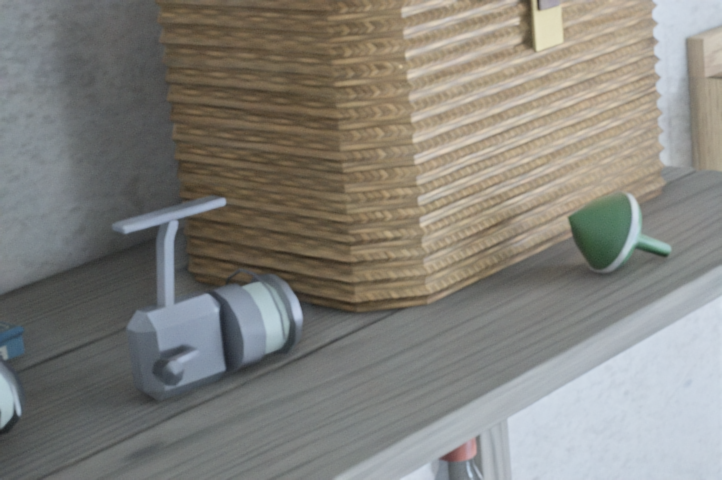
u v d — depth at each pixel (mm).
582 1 1170
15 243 1202
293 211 1094
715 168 1816
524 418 1666
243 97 1100
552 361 981
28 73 1193
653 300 1056
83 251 1246
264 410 948
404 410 930
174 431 932
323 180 1071
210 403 965
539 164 1150
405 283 1083
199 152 1140
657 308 1056
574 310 1053
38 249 1217
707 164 1821
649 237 1122
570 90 1168
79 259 1245
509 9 1110
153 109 1279
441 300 1093
